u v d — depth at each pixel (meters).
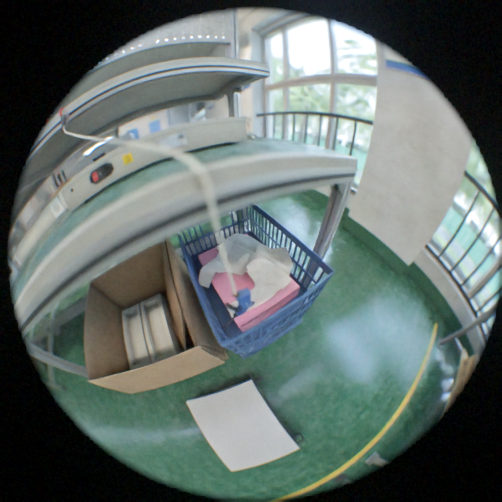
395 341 0.570
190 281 0.727
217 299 0.556
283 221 1.404
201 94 0.472
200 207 0.159
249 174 0.166
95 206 0.122
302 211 1.533
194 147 0.256
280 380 0.556
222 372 0.588
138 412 0.315
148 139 0.185
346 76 0.464
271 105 1.542
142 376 0.298
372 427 0.224
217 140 0.270
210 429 0.294
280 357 0.642
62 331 0.437
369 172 0.841
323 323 0.751
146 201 0.119
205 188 0.142
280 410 0.440
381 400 0.337
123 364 0.430
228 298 0.485
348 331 0.695
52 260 0.058
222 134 0.265
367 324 0.700
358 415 0.323
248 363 0.626
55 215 0.216
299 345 0.679
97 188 0.171
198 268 0.659
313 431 0.323
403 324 0.630
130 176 0.206
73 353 0.375
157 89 0.238
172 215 0.145
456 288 0.401
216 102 2.081
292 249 1.153
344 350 0.622
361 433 0.223
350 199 1.263
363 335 0.658
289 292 0.495
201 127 0.230
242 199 0.184
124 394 0.368
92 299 0.446
